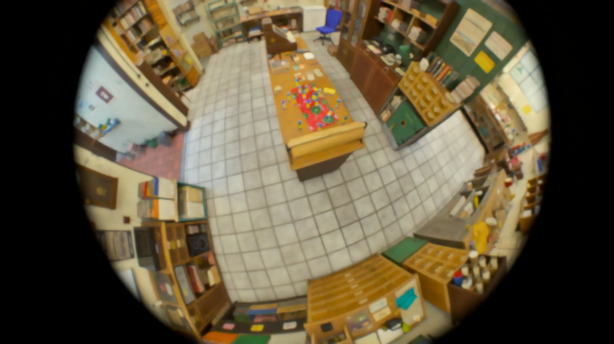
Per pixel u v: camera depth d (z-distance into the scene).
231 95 2.498
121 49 0.548
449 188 1.696
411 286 0.557
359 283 0.847
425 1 0.890
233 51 3.415
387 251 1.272
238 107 2.350
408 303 0.467
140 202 0.679
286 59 1.403
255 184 1.739
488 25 0.393
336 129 0.888
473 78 0.743
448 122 2.413
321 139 0.848
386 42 1.873
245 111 2.307
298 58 1.449
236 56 3.248
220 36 3.433
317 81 1.342
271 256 1.303
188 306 0.373
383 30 1.805
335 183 1.790
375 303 0.524
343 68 2.981
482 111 2.160
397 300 0.508
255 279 1.119
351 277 0.992
